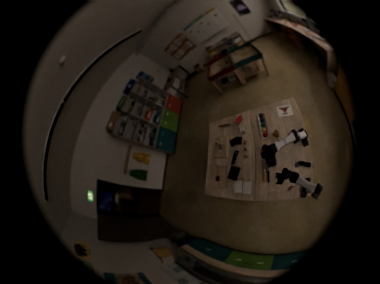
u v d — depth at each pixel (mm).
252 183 861
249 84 1892
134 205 4017
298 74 897
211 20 1719
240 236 933
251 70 1728
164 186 2982
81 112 1328
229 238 1033
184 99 3951
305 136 456
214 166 1303
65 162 854
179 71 4206
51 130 355
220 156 1290
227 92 2353
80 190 1158
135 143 2522
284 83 1199
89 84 1187
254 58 1280
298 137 412
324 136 467
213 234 1278
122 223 1433
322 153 462
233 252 706
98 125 1944
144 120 2650
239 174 1018
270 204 908
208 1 969
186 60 3592
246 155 1021
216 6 1122
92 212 1162
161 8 1120
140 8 599
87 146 1631
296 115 653
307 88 760
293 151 619
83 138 1569
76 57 371
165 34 2390
